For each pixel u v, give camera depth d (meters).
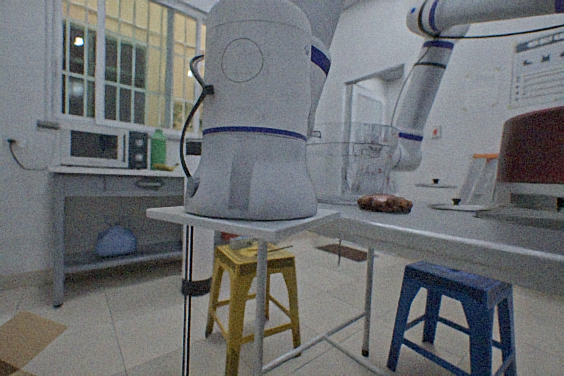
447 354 1.152
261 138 0.309
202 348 1.122
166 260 2.185
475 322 0.825
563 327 1.422
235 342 0.950
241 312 0.965
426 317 1.210
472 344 0.826
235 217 0.291
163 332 1.224
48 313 1.343
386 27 2.761
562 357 1.165
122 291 1.627
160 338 1.178
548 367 1.095
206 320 1.217
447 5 0.918
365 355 1.110
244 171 0.308
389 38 2.733
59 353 1.054
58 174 1.364
